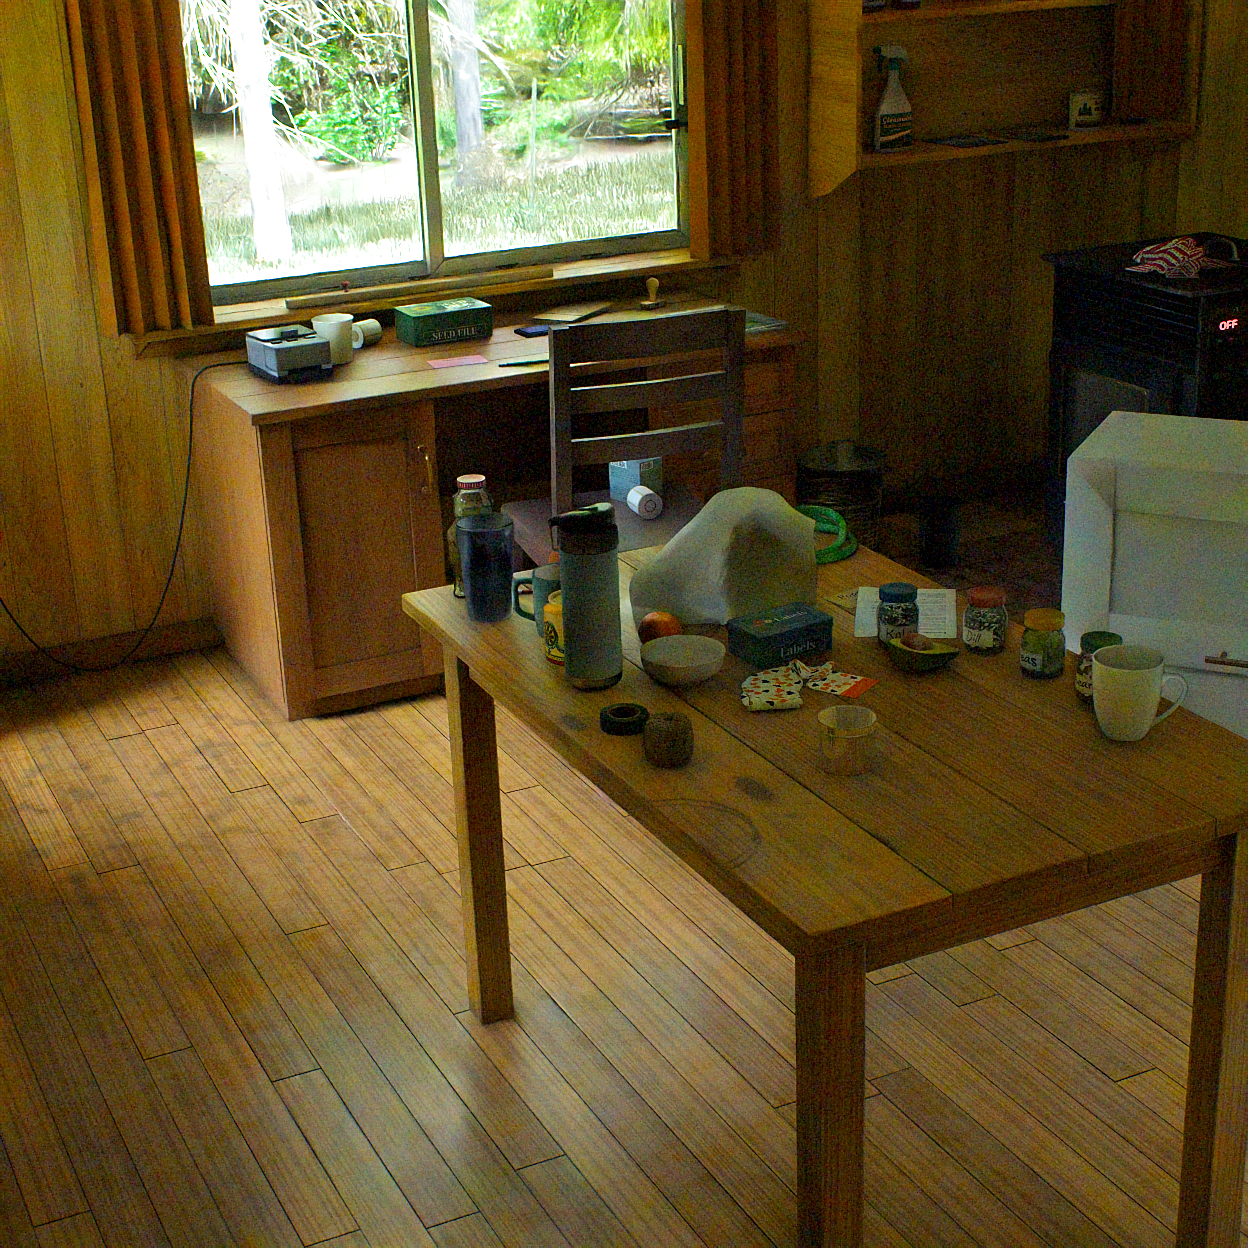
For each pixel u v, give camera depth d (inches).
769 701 109.01
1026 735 104.98
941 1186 118.02
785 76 212.11
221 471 187.13
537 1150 122.64
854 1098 93.55
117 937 148.81
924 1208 116.18
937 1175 119.00
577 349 161.06
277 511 175.91
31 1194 120.41
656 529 174.70
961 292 229.92
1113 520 147.80
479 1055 132.54
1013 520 230.79
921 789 99.52
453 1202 118.22
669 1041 133.29
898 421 231.49
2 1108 128.86
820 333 223.42
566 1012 137.01
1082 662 109.03
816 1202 95.14
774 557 121.33
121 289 186.25
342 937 147.64
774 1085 128.12
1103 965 140.16
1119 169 234.30
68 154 183.25
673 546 122.61
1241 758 101.46
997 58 222.15
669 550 122.73
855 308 224.41
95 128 180.01
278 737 181.51
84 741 182.31
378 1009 138.31
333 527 178.96
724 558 120.52
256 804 168.92
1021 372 236.95
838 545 132.65
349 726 183.27
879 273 224.42
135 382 192.13
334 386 178.99
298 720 184.94
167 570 199.08
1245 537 144.16
